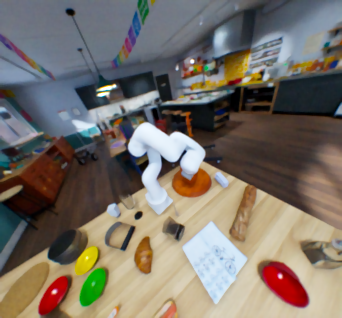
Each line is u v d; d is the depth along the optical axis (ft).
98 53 9.462
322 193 4.280
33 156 8.374
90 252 1.877
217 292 1.226
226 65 13.984
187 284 1.364
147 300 1.336
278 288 1.164
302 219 1.608
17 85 11.205
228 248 1.519
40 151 9.162
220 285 1.259
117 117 15.903
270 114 11.019
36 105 12.899
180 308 1.232
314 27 8.227
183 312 1.206
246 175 5.805
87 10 5.022
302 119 8.912
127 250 1.824
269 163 6.086
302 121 8.677
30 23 4.835
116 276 1.588
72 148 15.492
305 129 7.767
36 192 6.764
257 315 1.089
